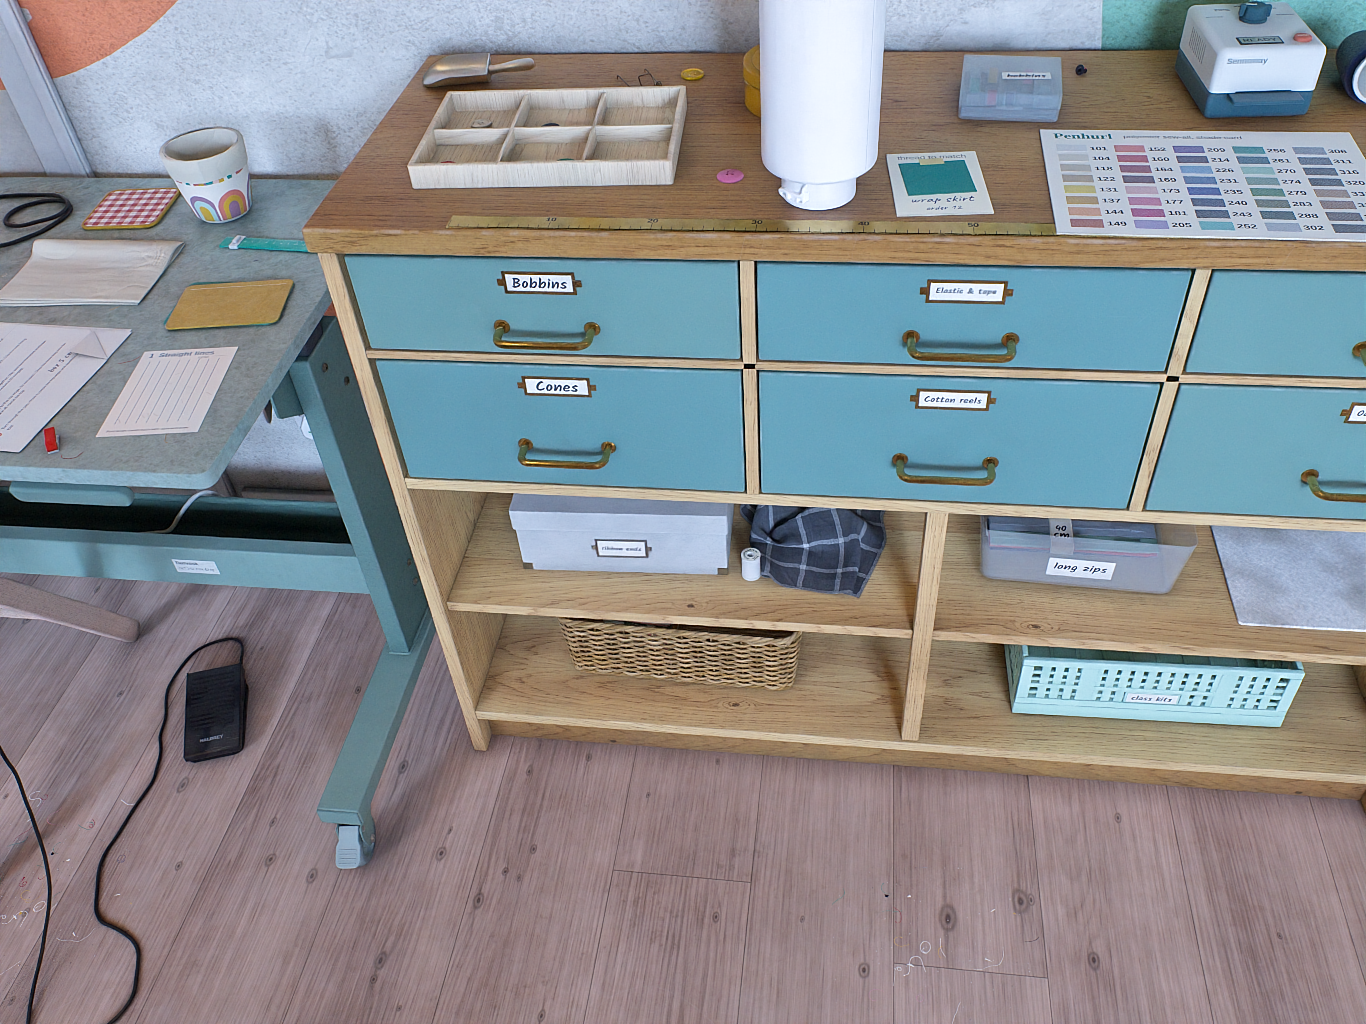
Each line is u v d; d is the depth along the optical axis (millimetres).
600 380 1225
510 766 1724
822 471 1272
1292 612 1433
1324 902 1496
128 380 1232
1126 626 1437
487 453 1319
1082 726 1599
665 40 1407
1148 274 1057
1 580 1632
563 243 1100
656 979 1473
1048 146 1158
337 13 1437
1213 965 1444
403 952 1519
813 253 1072
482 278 1155
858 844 1596
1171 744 1569
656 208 1117
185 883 1612
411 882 1593
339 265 1171
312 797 1704
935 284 1092
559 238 1097
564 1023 1438
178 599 2022
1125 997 1422
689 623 1500
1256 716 1565
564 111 1280
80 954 1543
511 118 1275
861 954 1481
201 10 1457
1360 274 1031
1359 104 1192
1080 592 1483
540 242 1102
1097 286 1072
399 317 1202
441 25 1430
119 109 1568
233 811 1695
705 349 1179
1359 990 1411
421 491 1427
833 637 1742
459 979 1488
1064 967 1453
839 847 1594
